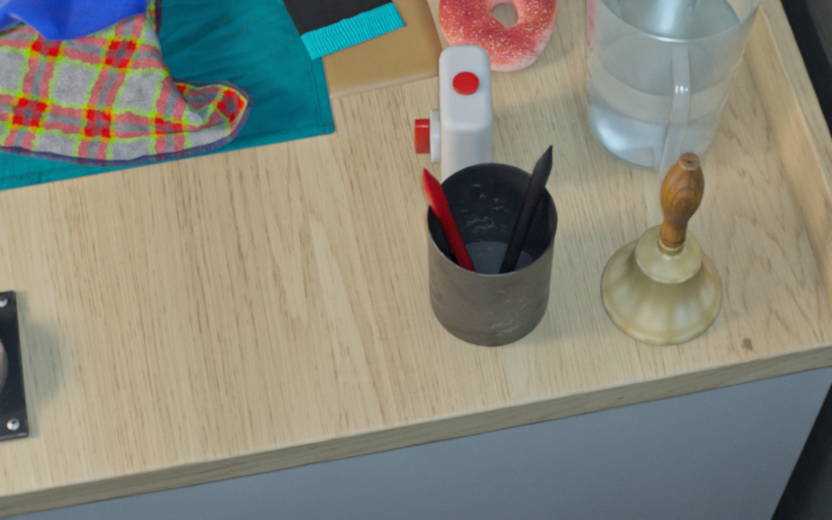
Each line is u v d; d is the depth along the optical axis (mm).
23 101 1260
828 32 1194
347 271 1200
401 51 1288
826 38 1200
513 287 1102
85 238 1215
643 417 1243
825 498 1392
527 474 1293
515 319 1141
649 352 1168
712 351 1167
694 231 1212
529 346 1171
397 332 1177
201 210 1225
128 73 1252
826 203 1152
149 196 1231
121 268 1204
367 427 1144
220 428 1145
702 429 1285
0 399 1150
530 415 1171
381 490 1266
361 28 1296
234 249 1210
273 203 1227
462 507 1326
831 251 1159
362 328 1179
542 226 1149
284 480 1217
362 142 1250
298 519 1284
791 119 1196
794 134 1195
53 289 1196
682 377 1166
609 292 1180
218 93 1254
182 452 1137
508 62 1265
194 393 1157
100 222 1222
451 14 1275
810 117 1173
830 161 1156
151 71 1242
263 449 1139
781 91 1207
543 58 1284
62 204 1229
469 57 1169
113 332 1180
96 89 1253
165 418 1149
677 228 1105
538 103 1265
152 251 1210
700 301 1164
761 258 1201
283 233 1215
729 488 1407
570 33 1294
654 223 1215
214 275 1200
